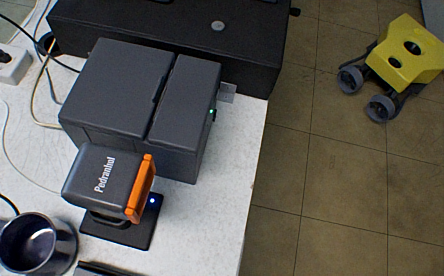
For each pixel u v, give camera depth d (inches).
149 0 22.06
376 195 61.00
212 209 19.64
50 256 14.75
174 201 19.66
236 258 18.40
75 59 23.97
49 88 22.57
